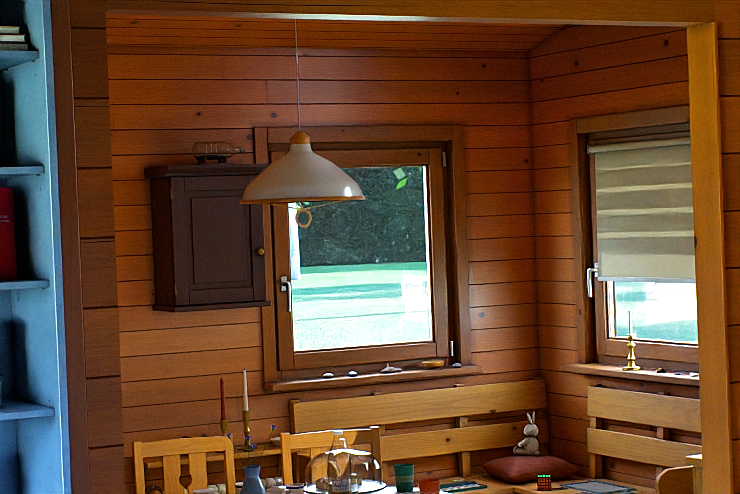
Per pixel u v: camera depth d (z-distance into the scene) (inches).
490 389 322.96
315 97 308.17
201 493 224.63
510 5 188.11
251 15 176.07
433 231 320.94
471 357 322.83
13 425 160.00
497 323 326.26
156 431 293.89
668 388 295.19
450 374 316.37
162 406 294.41
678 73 288.95
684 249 290.44
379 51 314.32
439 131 319.56
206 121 298.25
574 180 316.50
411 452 314.14
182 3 170.03
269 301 292.66
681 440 292.65
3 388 159.56
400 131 315.66
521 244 328.82
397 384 316.05
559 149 321.50
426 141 321.15
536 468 309.85
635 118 299.12
